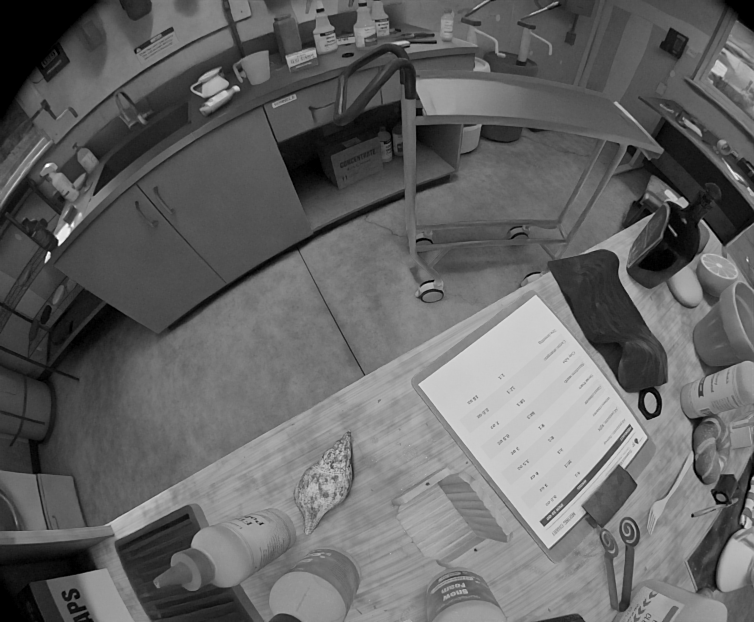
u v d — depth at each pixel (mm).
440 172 1570
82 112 476
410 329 1376
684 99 1091
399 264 1487
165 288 1115
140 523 307
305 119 871
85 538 227
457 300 1419
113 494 1085
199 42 623
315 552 286
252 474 343
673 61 921
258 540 233
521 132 1916
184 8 415
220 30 629
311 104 825
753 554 195
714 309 335
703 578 252
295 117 841
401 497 306
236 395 1286
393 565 309
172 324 1400
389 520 327
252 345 1364
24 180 428
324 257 1513
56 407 1237
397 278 1461
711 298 422
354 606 289
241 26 668
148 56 511
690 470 324
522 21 974
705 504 301
